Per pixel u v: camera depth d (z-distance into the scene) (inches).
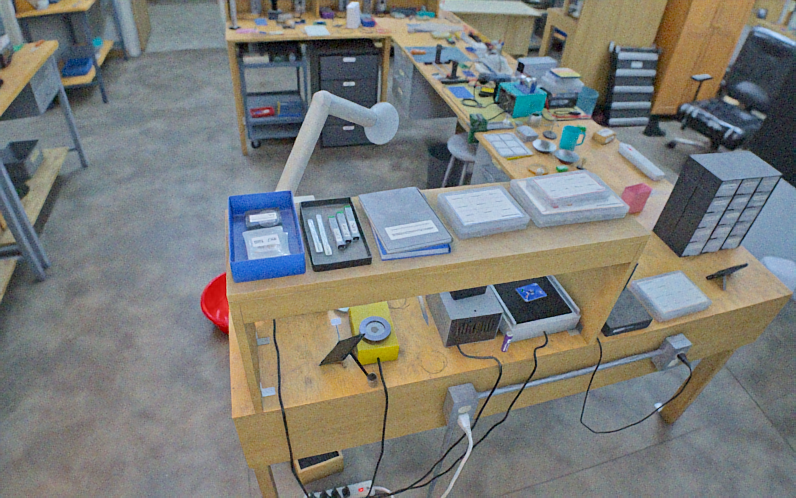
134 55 197.28
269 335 47.46
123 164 131.25
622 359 53.16
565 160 79.18
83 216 112.41
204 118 155.46
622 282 43.32
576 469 73.17
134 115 154.72
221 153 138.90
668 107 176.34
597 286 46.66
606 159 81.26
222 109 161.37
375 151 146.02
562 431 78.24
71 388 77.00
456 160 130.07
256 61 125.74
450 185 126.14
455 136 106.22
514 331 47.45
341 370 44.91
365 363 45.26
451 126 163.01
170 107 160.54
